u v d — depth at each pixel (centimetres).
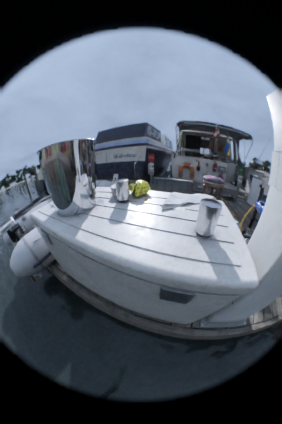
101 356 39.3
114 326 69.5
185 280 19.2
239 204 184.2
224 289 16.3
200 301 21.9
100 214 41.8
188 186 194.2
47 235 41.5
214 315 35.3
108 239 29.9
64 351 32.2
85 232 32.6
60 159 29.4
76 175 35.5
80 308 81.2
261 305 18.8
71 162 32.1
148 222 36.2
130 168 355.3
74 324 63.6
